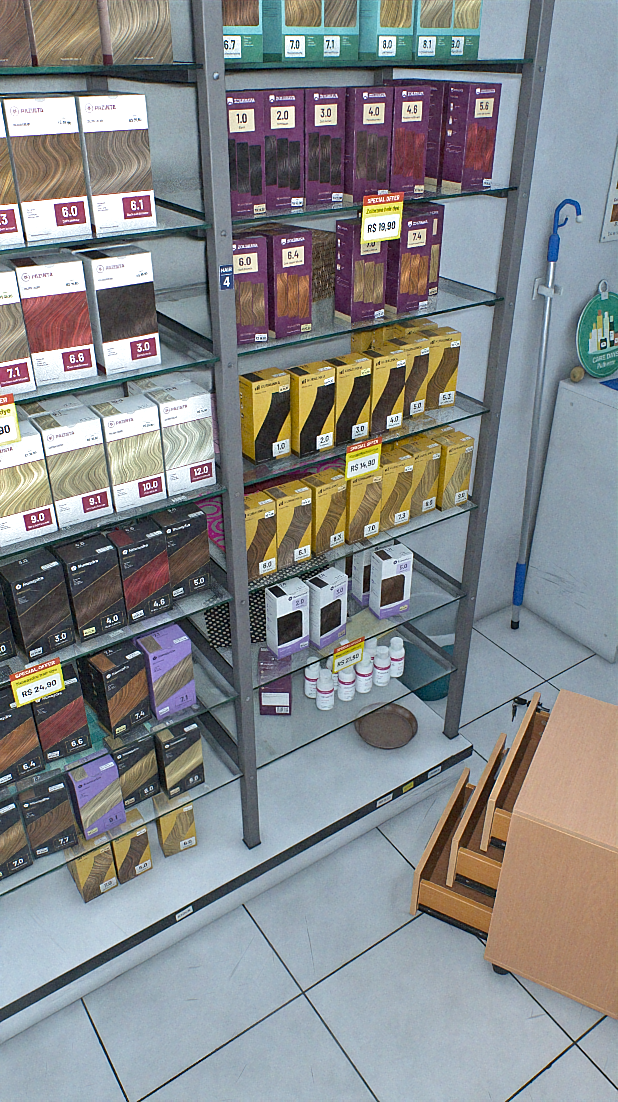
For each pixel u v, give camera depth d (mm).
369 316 1493
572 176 2231
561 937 1652
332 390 1520
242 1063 1665
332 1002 1771
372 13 1245
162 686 1602
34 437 1228
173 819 1879
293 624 1771
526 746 1845
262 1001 1773
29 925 1782
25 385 1185
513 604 3016
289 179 1297
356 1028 1724
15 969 1697
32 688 1396
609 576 2628
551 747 1677
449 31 1325
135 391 1404
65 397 1352
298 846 1974
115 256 1180
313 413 1518
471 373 2348
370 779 2137
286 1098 1609
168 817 1868
